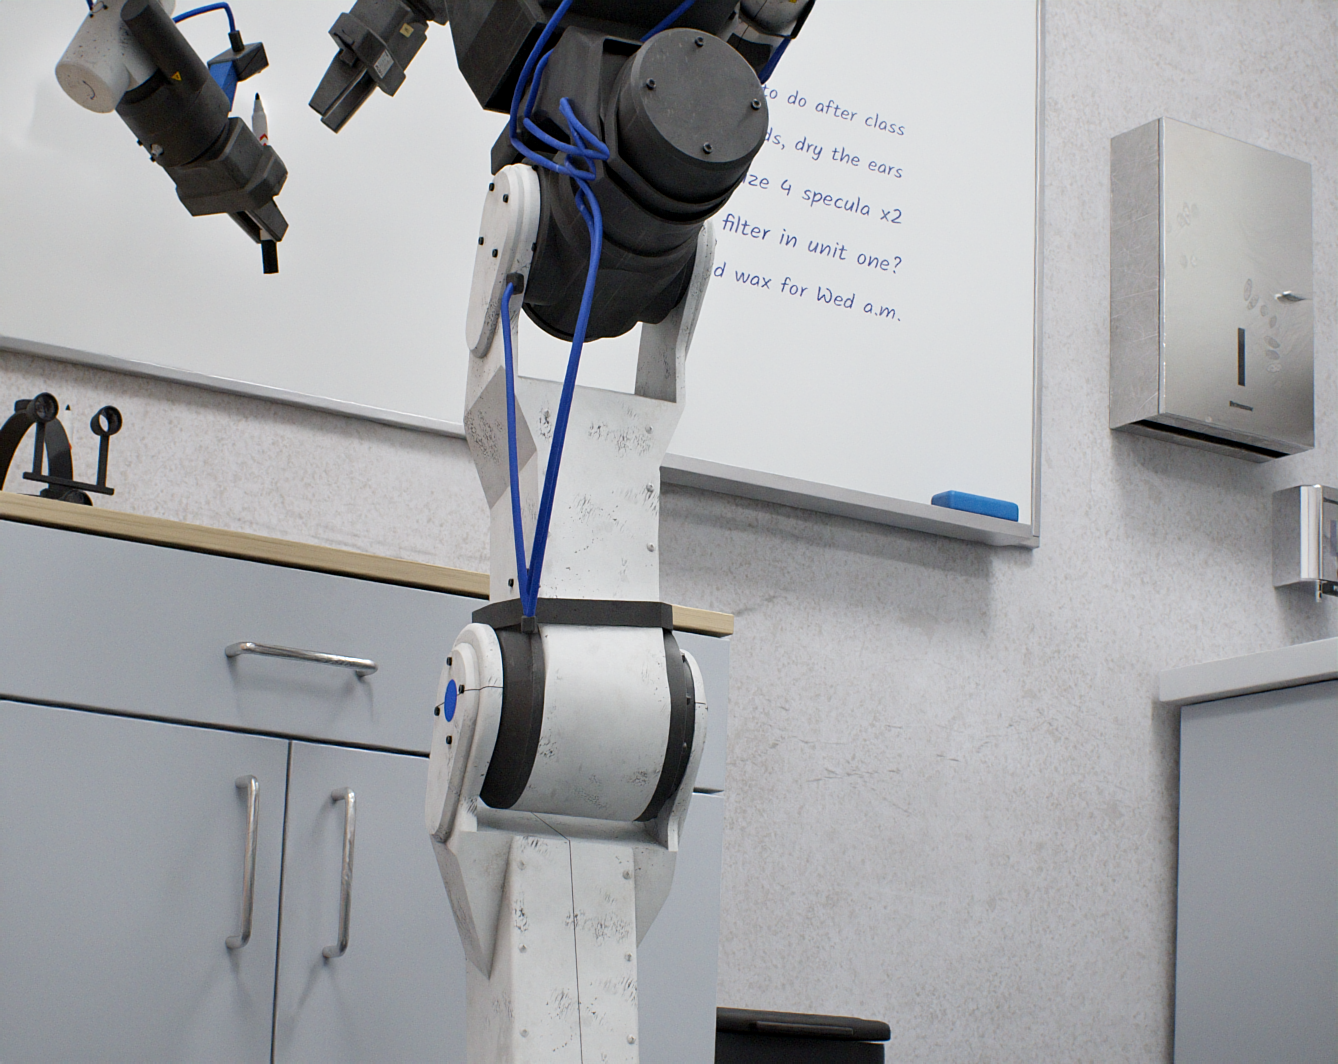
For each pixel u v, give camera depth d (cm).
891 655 331.4
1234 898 337.3
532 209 215.7
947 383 340.1
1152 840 349.1
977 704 337.2
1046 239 353.4
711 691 268.0
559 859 212.0
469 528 303.9
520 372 308.6
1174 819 351.5
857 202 336.6
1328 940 322.1
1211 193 355.2
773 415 325.7
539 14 219.1
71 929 231.1
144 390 286.0
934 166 343.8
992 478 341.7
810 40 336.3
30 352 278.4
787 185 331.4
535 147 229.3
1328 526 362.8
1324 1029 320.5
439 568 254.2
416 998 247.1
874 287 336.2
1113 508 353.1
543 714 207.4
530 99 219.9
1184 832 347.0
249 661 243.2
